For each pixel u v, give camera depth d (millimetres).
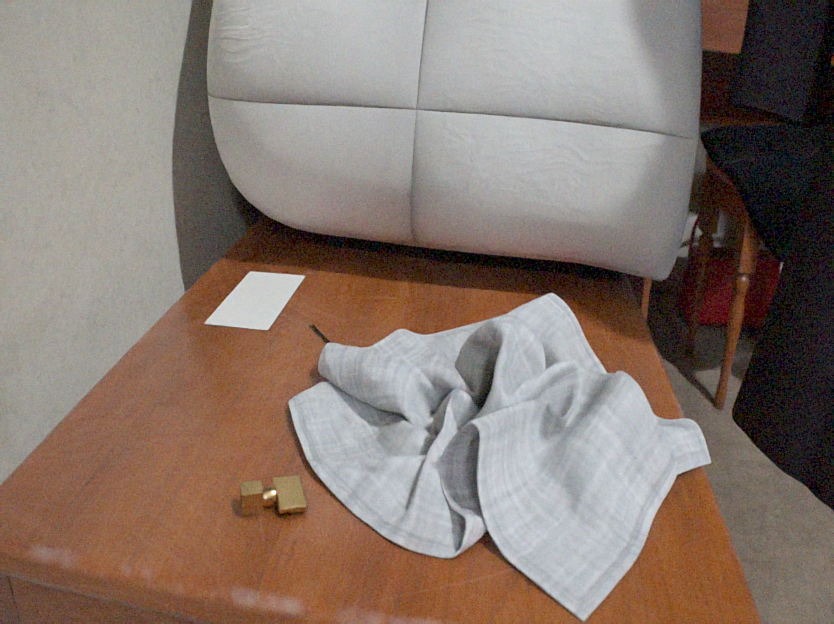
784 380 533
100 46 530
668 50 510
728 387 1534
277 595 307
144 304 639
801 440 517
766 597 980
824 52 491
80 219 523
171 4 646
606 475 348
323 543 336
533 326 452
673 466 362
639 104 515
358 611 300
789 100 498
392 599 305
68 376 519
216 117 612
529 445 379
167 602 315
